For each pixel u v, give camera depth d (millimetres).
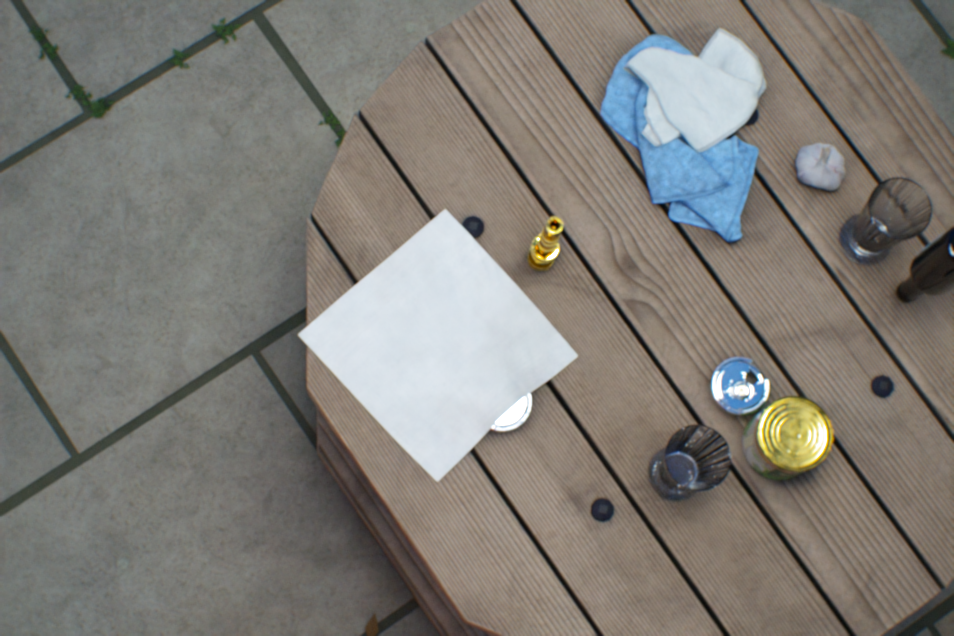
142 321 2507
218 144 2576
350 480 2437
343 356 1949
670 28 2070
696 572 1923
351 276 1995
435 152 2013
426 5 2651
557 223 1854
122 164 2559
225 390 2493
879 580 1936
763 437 1879
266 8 2633
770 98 2058
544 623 1898
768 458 1872
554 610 1902
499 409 1927
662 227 2012
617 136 2034
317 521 2460
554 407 1954
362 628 2431
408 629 2434
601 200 2014
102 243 2529
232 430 2481
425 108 2024
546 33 2057
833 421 1974
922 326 2007
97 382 2482
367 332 1957
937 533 1953
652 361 2001
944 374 1996
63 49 2593
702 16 2076
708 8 2079
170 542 2439
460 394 1938
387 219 1990
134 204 2546
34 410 2467
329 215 1986
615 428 1954
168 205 2549
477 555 1910
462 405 1933
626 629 1903
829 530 1945
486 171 2012
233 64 2607
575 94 2042
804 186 2036
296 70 2614
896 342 2001
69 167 2552
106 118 2573
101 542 2432
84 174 2551
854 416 1977
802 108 2059
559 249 1997
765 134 2048
